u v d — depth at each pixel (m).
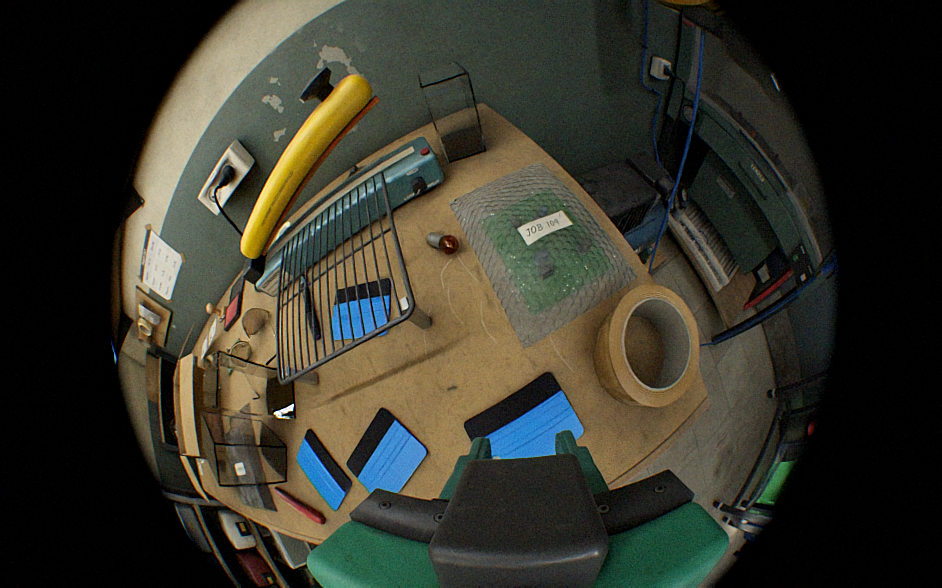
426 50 0.290
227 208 0.303
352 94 0.176
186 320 0.368
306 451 0.219
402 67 0.305
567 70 0.398
